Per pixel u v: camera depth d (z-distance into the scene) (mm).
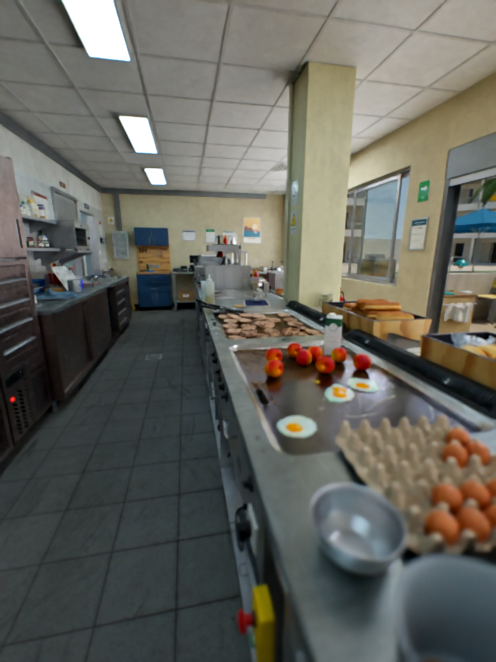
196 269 4581
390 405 1004
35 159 3908
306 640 381
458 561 341
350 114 2438
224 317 2285
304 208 2543
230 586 1285
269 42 2092
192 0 1744
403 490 604
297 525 534
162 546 1458
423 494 557
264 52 2197
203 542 1479
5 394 1949
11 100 2904
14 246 2128
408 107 3027
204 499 1736
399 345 1529
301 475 653
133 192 6987
